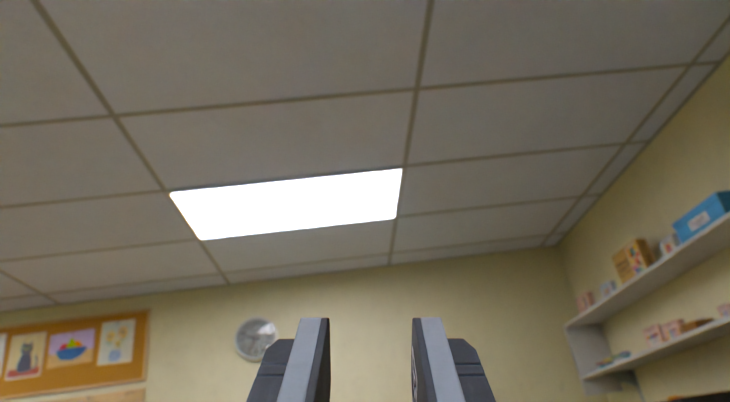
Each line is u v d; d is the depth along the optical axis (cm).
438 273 390.7
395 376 353.1
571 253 382.1
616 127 258.5
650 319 293.5
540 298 383.3
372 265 387.3
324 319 12.0
